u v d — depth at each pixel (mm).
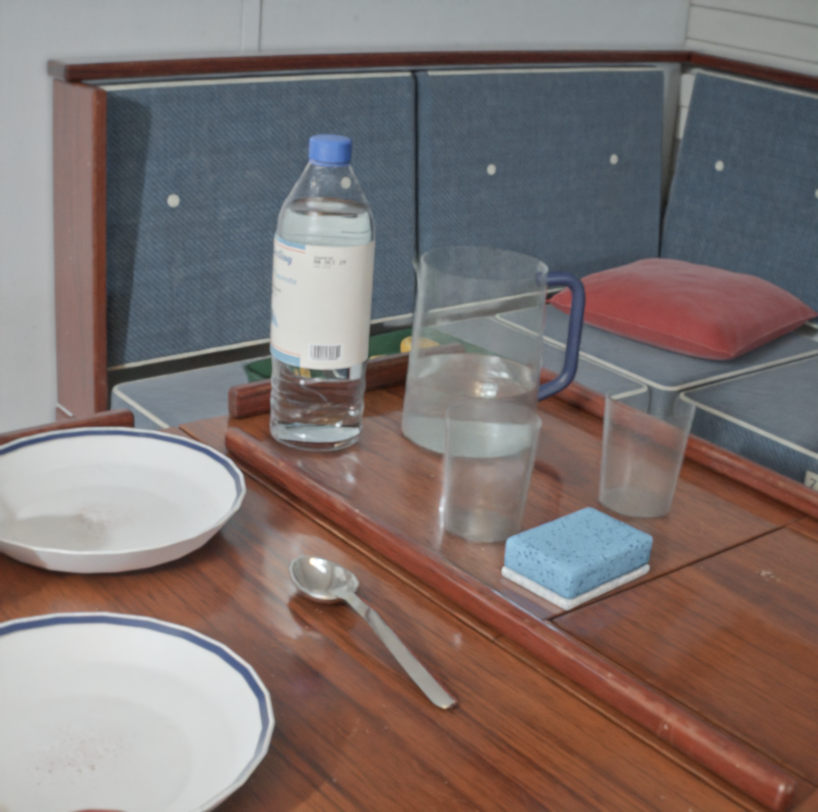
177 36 2035
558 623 913
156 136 1992
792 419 2099
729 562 1014
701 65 2668
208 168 2062
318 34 2198
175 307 2083
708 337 2248
